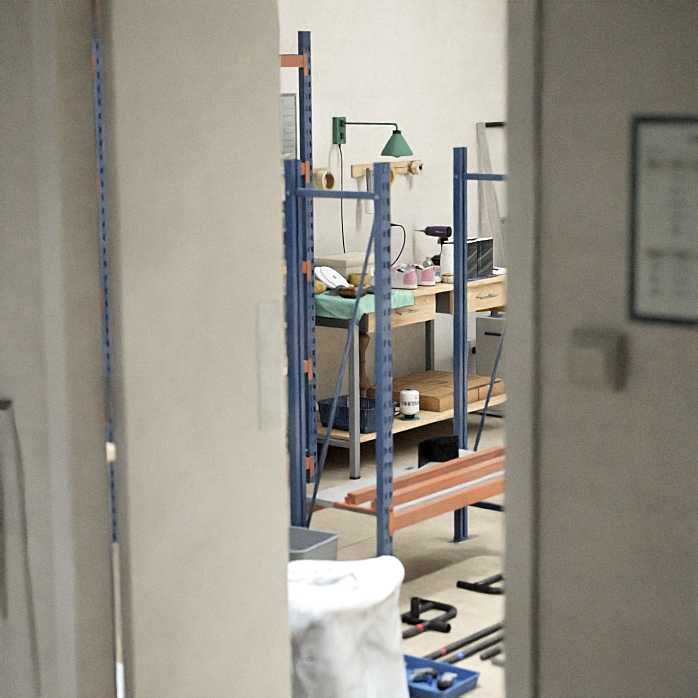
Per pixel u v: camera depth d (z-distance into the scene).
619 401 2.731
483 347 8.793
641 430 2.712
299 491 5.730
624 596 2.774
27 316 3.627
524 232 2.788
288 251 5.598
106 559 3.701
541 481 2.847
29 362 3.643
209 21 3.738
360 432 7.599
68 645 3.668
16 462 3.716
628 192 2.669
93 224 3.580
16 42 3.531
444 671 5.041
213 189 3.797
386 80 8.420
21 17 3.511
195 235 3.763
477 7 8.962
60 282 3.527
